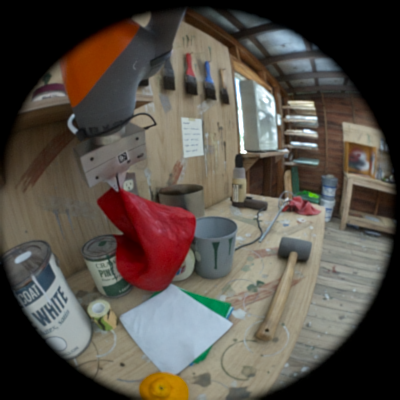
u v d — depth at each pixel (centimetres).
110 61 13.7
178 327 28.1
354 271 128.9
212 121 82.7
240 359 21.1
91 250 35.6
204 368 20.2
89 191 45.2
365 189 210.0
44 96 20.7
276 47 105.7
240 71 111.5
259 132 105.3
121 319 29.6
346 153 195.9
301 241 43.8
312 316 100.3
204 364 21.0
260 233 62.9
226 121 92.2
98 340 24.0
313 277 36.9
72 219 42.1
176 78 59.9
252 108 98.9
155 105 56.3
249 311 31.7
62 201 39.0
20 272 15.4
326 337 76.0
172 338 25.6
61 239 39.7
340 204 246.8
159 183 65.3
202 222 48.9
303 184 297.3
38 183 32.4
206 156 83.8
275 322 25.4
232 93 92.9
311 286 34.2
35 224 32.9
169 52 18.4
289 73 162.0
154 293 37.6
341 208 241.7
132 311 31.4
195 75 67.3
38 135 29.3
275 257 48.3
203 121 77.6
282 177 220.3
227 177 101.7
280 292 31.8
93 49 11.2
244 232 64.8
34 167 30.6
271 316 26.8
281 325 26.4
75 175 40.9
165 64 51.3
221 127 89.3
